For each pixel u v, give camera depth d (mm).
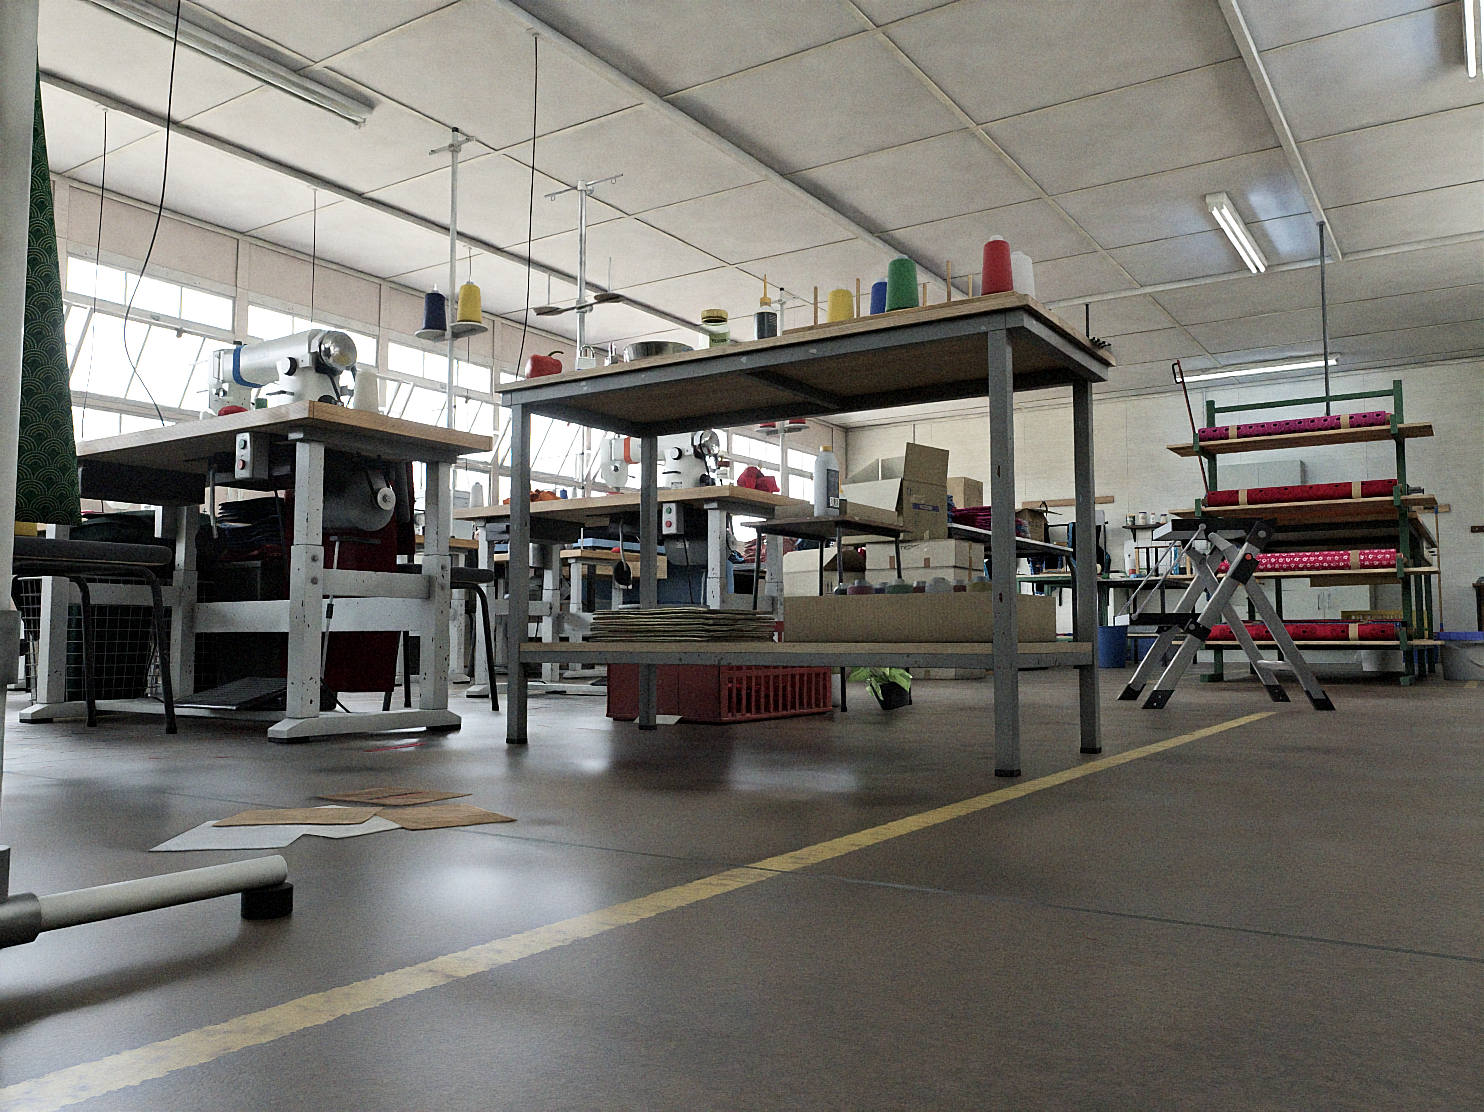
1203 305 9573
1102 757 2208
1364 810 1519
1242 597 11812
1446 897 1005
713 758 2195
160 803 1592
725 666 3060
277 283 8092
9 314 791
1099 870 1124
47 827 1388
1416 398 11562
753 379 2352
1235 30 5162
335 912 953
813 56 5487
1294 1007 705
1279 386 12268
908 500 6712
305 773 1951
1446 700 4280
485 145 6461
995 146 6468
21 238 800
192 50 5265
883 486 6757
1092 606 2299
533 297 9337
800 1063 612
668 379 2335
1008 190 7123
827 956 819
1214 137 6374
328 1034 658
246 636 3589
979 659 1938
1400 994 730
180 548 3538
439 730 2884
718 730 2878
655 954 825
